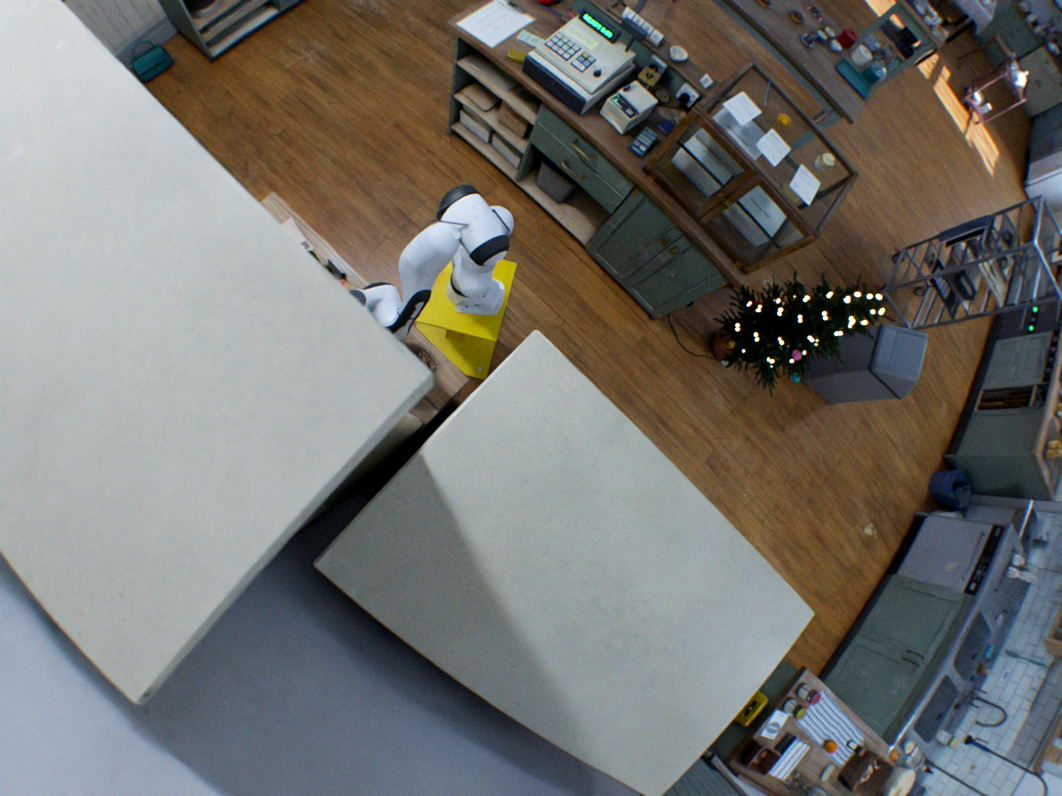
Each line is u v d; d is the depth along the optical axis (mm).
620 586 655
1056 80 3655
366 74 2505
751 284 2872
